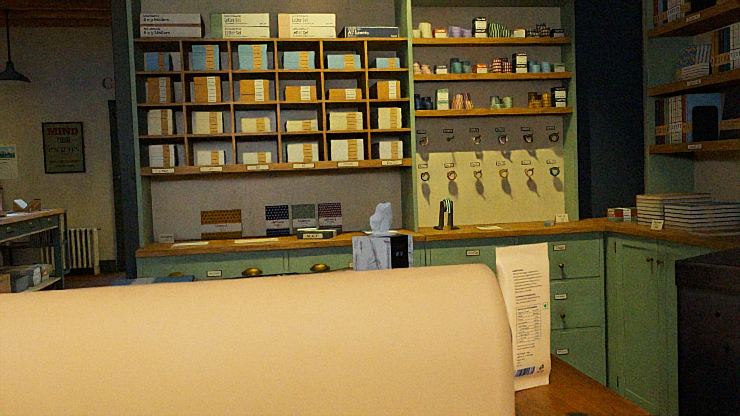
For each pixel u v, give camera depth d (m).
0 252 7.899
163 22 2.769
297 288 0.470
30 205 6.689
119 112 2.984
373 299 0.466
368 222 3.191
